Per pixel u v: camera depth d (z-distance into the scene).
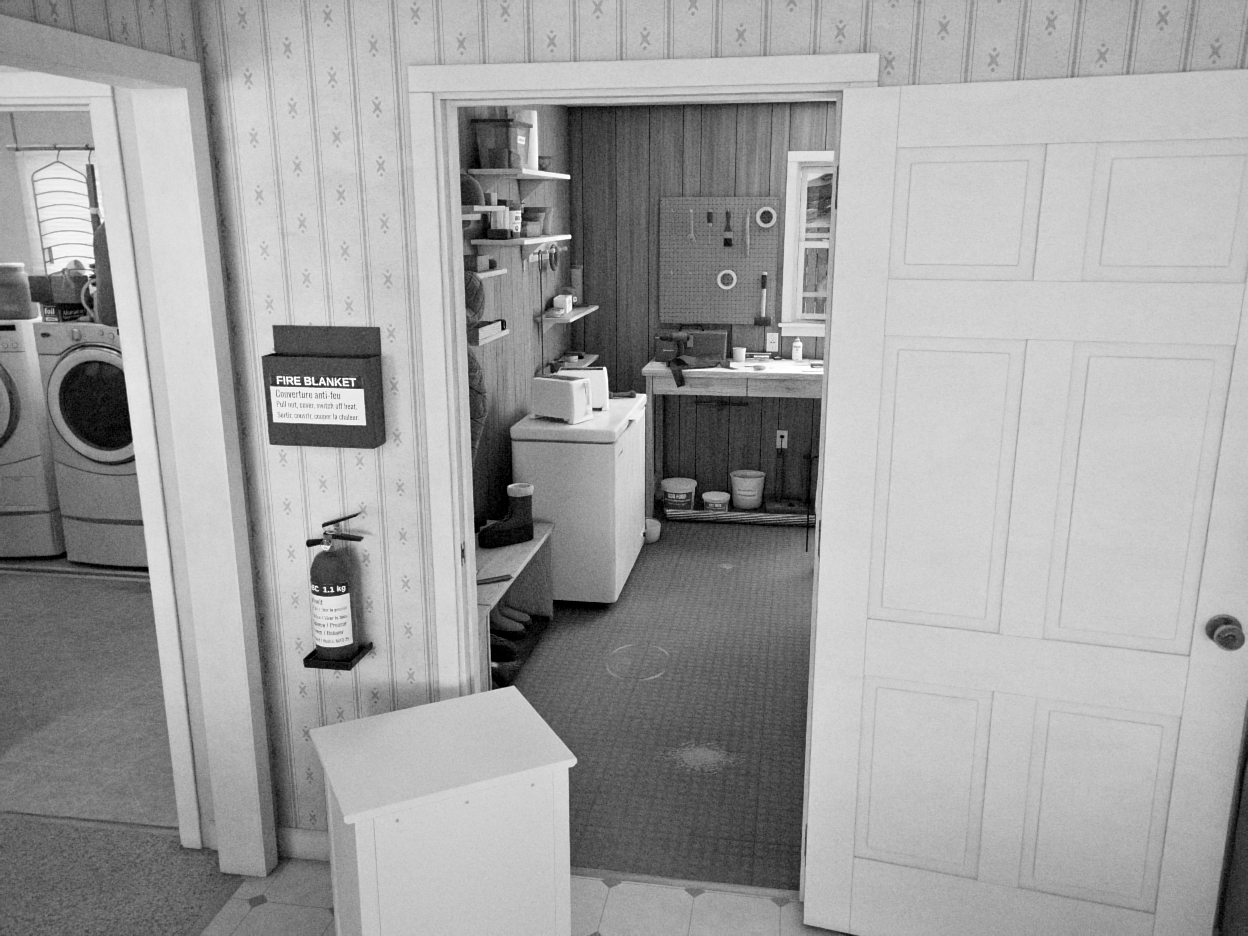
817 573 2.516
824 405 2.412
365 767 2.262
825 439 2.327
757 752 3.487
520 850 2.288
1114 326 2.092
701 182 6.076
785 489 6.444
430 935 2.234
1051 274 2.104
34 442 5.156
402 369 2.529
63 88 2.488
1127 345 2.099
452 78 2.324
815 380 5.733
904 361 2.235
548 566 4.547
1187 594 2.178
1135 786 2.302
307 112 2.413
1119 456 2.149
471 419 3.751
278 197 2.475
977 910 2.486
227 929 2.653
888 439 2.290
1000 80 2.148
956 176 2.117
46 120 5.475
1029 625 2.286
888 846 2.520
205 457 2.569
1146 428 2.121
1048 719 2.330
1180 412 2.095
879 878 2.545
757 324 6.138
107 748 3.540
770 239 6.068
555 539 4.662
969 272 2.157
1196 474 2.113
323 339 2.541
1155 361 2.087
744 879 2.833
